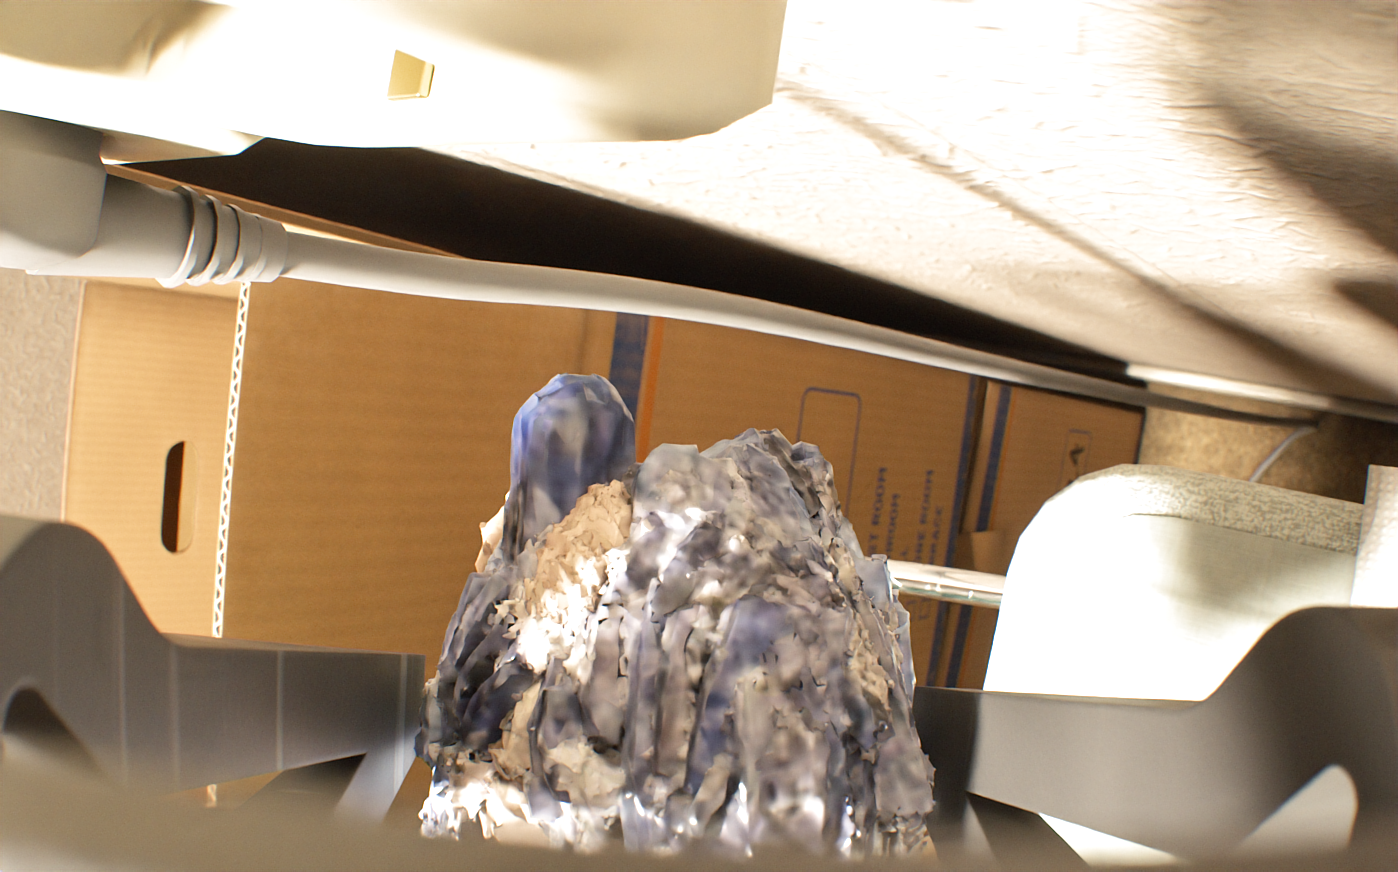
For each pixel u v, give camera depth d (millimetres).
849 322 281
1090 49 168
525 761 104
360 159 446
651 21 67
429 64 91
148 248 139
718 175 364
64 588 55
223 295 858
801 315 263
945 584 264
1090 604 226
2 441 1241
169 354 862
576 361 459
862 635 100
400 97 92
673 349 504
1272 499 209
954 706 110
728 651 93
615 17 65
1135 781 74
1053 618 231
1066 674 228
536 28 63
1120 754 77
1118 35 158
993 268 490
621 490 104
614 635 98
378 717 106
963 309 752
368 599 383
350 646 379
